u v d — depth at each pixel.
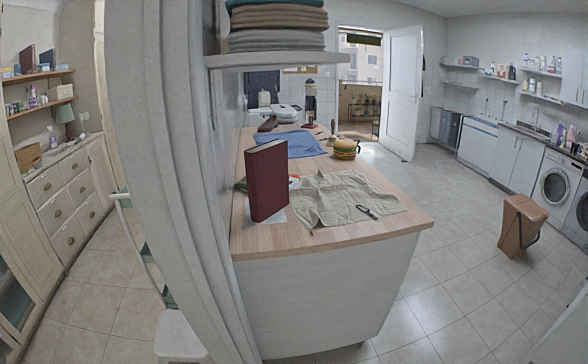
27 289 0.737
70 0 1.356
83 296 1.127
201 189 0.406
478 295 1.170
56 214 1.242
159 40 0.287
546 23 1.444
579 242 1.149
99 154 2.011
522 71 2.161
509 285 1.151
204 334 0.588
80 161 1.662
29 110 1.119
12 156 0.795
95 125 2.050
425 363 0.846
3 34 0.674
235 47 0.445
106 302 1.148
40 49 1.248
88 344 0.804
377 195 0.834
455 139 3.554
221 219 0.479
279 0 0.418
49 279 0.997
